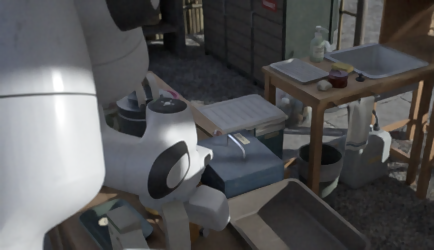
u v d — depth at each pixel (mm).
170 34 4571
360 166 2638
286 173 2304
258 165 1126
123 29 487
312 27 3551
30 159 360
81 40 405
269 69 2308
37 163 363
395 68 2581
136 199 1142
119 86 627
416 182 2801
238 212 1076
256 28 3722
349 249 994
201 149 981
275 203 1127
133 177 778
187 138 852
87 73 405
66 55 382
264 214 1098
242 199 1070
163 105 828
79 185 385
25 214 362
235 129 2025
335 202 2612
